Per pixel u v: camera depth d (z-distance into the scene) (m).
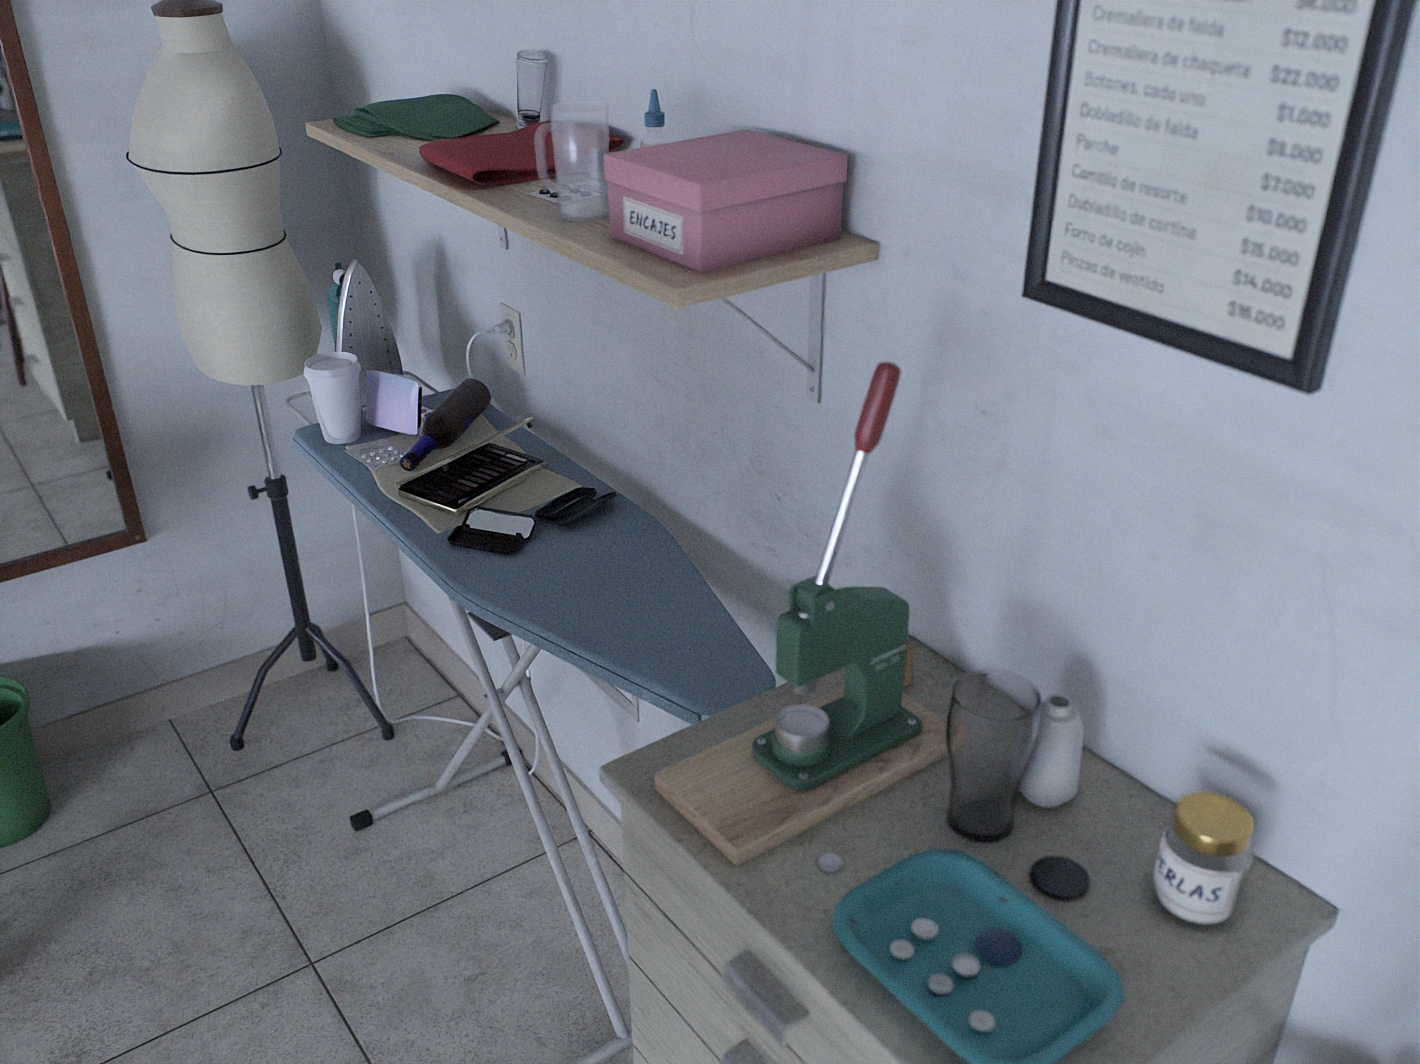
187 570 2.774
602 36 1.713
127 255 2.447
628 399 1.944
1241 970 1.093
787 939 1.126
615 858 2.486
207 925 2.341
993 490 1.360
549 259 2.019
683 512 1.909
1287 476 1.071
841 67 1.360
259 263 2.266
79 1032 2.135
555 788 2.655
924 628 1.524
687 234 1.294
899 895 1.163
